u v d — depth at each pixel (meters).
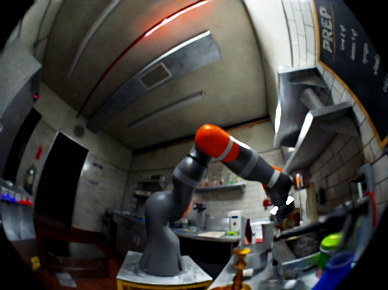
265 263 0.243
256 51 1.050
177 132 2.585
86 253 0.563
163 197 0.524
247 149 0.471
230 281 0.191
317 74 0.325
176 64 1.154
